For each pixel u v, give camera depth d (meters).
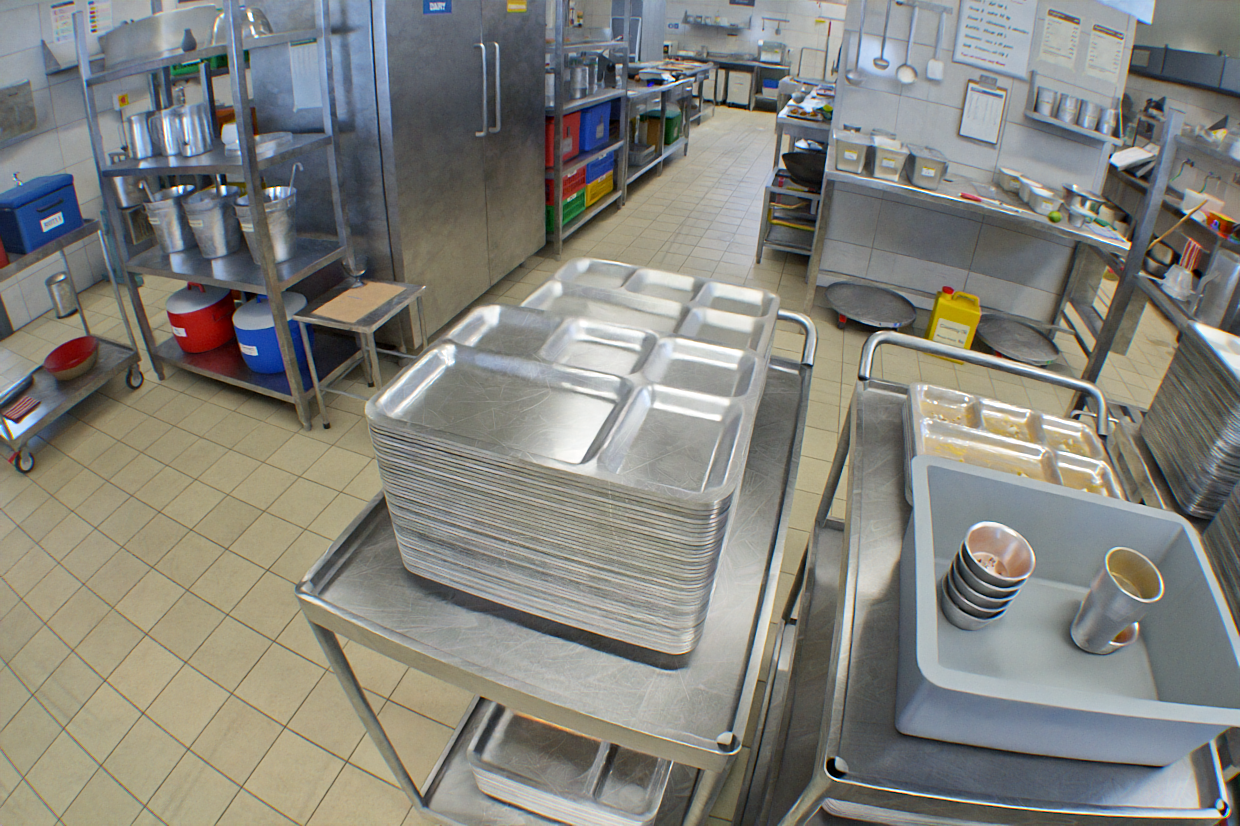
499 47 2.474
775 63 9.679
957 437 0.880
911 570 0.658
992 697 0.441
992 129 2.780
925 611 0.519
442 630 0.652
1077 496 0.648
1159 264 4.133
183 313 2.344
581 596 0.614
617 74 4.737
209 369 2.367
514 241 3.236
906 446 0.899
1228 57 3.091
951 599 0.652
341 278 2.512
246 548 1.796
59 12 2.567
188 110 1.832
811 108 4.468
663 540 0.535
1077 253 2.897
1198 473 0.740
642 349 0.729
